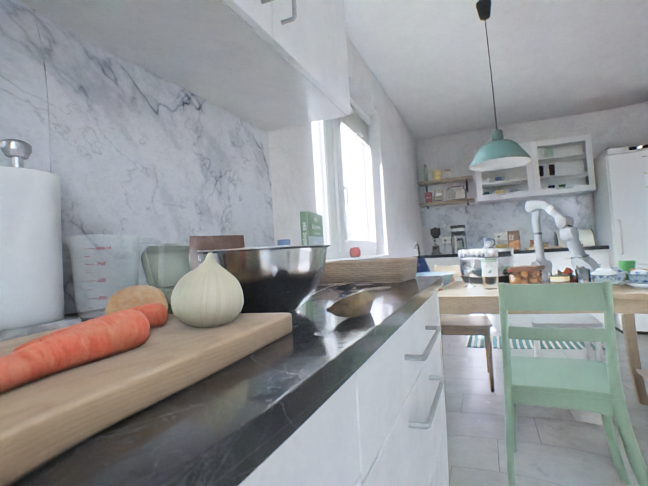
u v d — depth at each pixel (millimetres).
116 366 252
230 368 312
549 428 1916
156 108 937
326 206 2270
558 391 1329
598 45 2815
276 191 1490
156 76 942
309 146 1818
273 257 529
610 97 3860
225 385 270
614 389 1249
